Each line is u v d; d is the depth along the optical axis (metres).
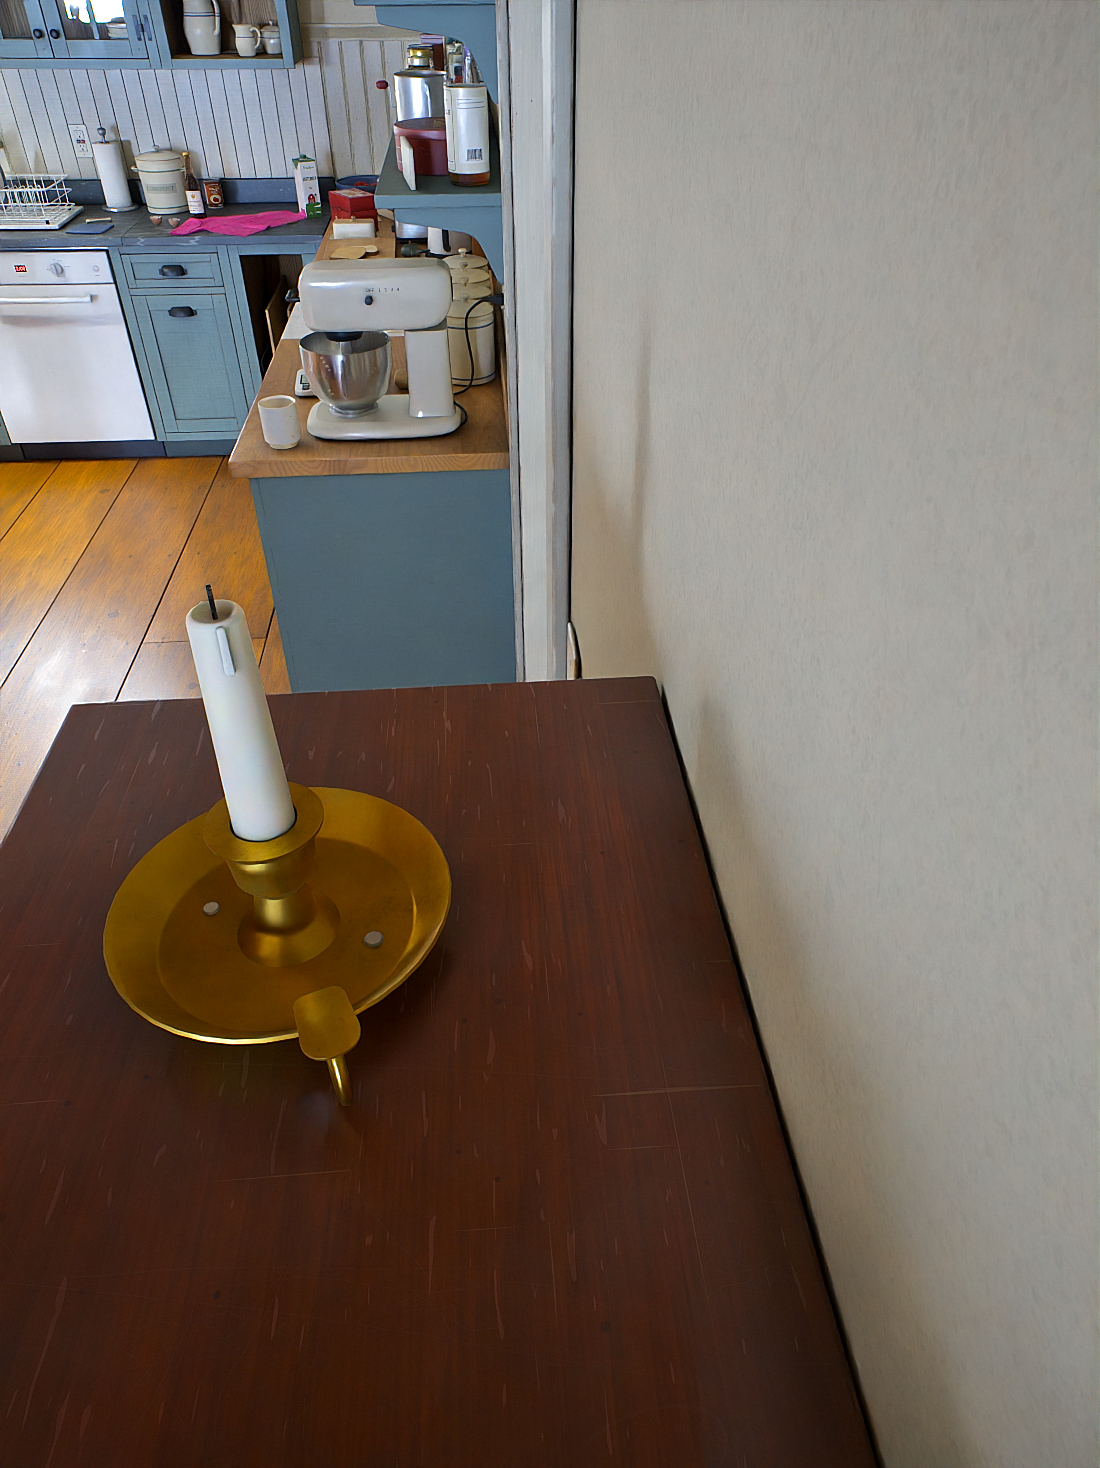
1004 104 0.169
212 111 4.226
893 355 0.217
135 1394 0.271
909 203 0.206
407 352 2.257
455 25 1.815
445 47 3.422
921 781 0.212
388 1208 0.309
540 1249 0.299
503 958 0.383
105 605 3.528
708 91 0.367
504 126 1.785
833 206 0.248
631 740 0.488
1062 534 0.157
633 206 0.546
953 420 0.191
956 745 0.196
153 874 0.403
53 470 4.440
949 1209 0.211
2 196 4.113
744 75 0.320
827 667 0.267
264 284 4.582
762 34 0.300
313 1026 0.316
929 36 0.195
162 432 4.411
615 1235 0.302
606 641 0.777
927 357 0.201
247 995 0.370
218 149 4.305
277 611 2.479
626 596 0.650
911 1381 0.237
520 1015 0.363
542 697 0.516
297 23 4.022
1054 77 0.155
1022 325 0.166
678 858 0.424
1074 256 0.152
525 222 1.856
